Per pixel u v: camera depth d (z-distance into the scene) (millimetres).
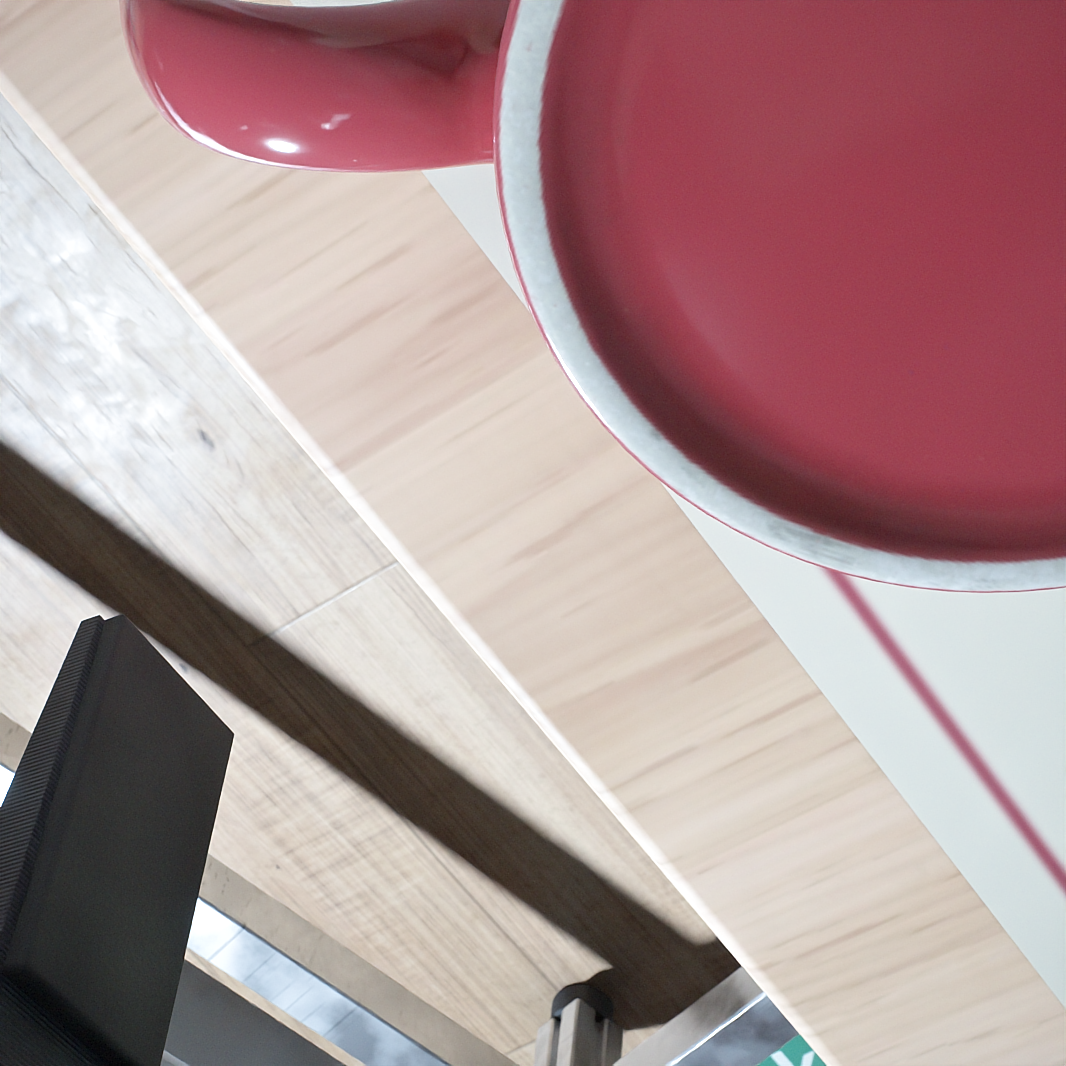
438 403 297
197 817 168
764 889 337
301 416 300
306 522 1241
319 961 1245
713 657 315
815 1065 1428
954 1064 353
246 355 296
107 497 1244
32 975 145
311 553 1252
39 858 151
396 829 1355
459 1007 1430
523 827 1345
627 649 316
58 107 279
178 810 166
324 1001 1245
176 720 169
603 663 318
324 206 283
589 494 303
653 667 317
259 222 285
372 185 281
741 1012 1222
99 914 153
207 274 290
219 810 1359
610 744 325
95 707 160
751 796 328
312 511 1237
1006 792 323
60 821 153
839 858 333
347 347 294
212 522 1247
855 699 317
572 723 324
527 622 315
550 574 310
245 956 1232
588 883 1364
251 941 1225
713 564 307
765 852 333
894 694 316
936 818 327
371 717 1310
